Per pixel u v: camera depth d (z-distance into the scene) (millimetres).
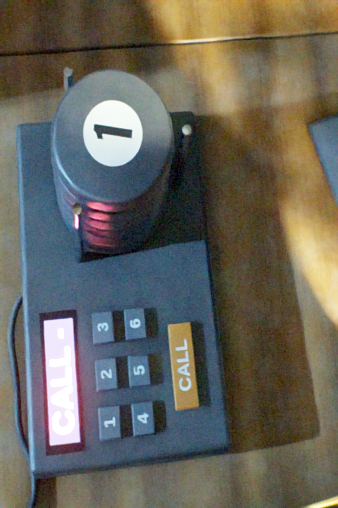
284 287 713
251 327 700
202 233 689
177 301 669
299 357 696
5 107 738
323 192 743
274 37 789
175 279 675
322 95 772
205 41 779
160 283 673
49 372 641
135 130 605
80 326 656
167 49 771
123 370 648
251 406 680
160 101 614
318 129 758
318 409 685
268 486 662
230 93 763
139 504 649
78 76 754
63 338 651
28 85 746
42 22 766
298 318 706
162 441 635
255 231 726
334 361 698
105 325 654
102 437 627
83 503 645
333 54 786
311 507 405
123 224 621
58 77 751
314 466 671
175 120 719
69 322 655
